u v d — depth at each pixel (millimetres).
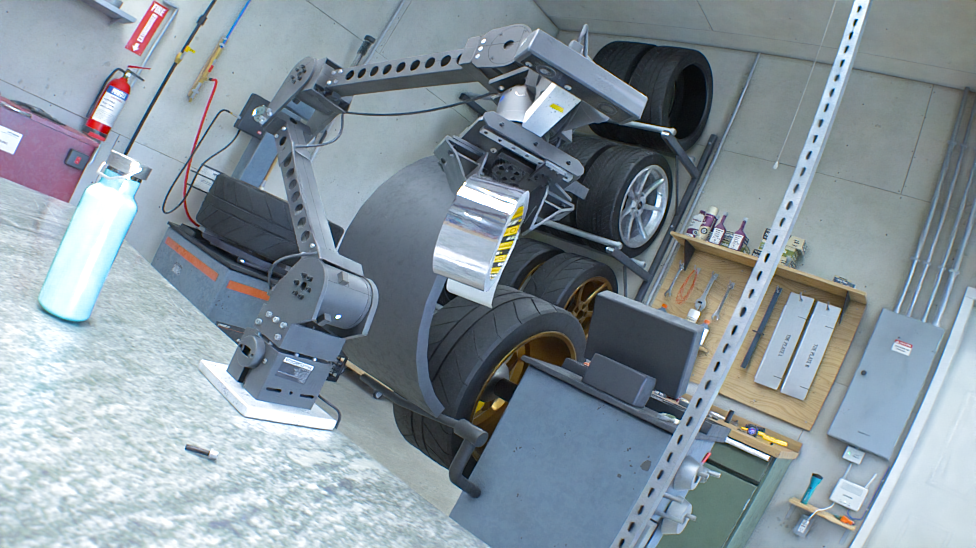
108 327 724
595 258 4251
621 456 1640
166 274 3052
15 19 2388
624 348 1814
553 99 578
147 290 1018
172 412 576
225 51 3232
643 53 3769
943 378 2807
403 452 3258
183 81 3121
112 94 2741
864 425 2900
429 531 580
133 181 676
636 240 3850
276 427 682
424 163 1892
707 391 1439
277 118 924
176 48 3025
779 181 3697
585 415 1738
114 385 564
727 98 4073
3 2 2323
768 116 3865
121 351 667
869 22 3089
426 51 4235
